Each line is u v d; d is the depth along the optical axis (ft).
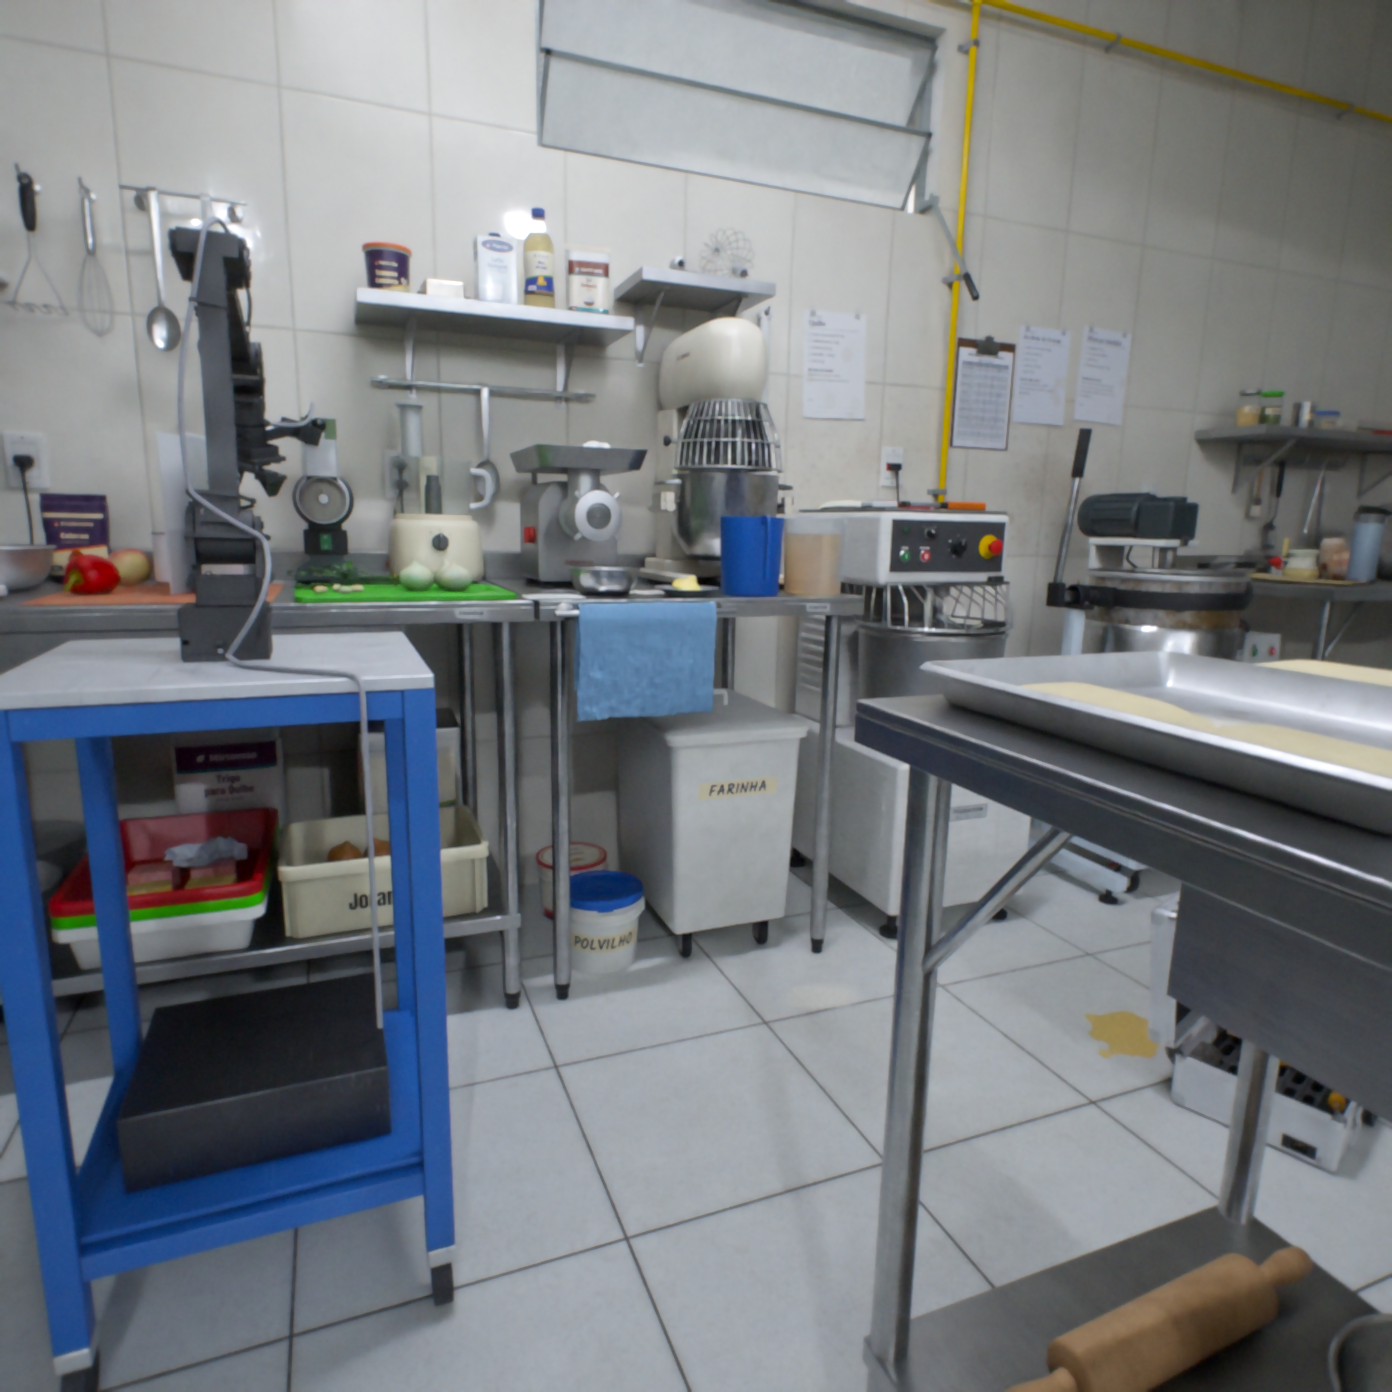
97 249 6.333
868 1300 3.971
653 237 7.767
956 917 7.918
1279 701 2.568
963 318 9.076
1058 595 8.292
